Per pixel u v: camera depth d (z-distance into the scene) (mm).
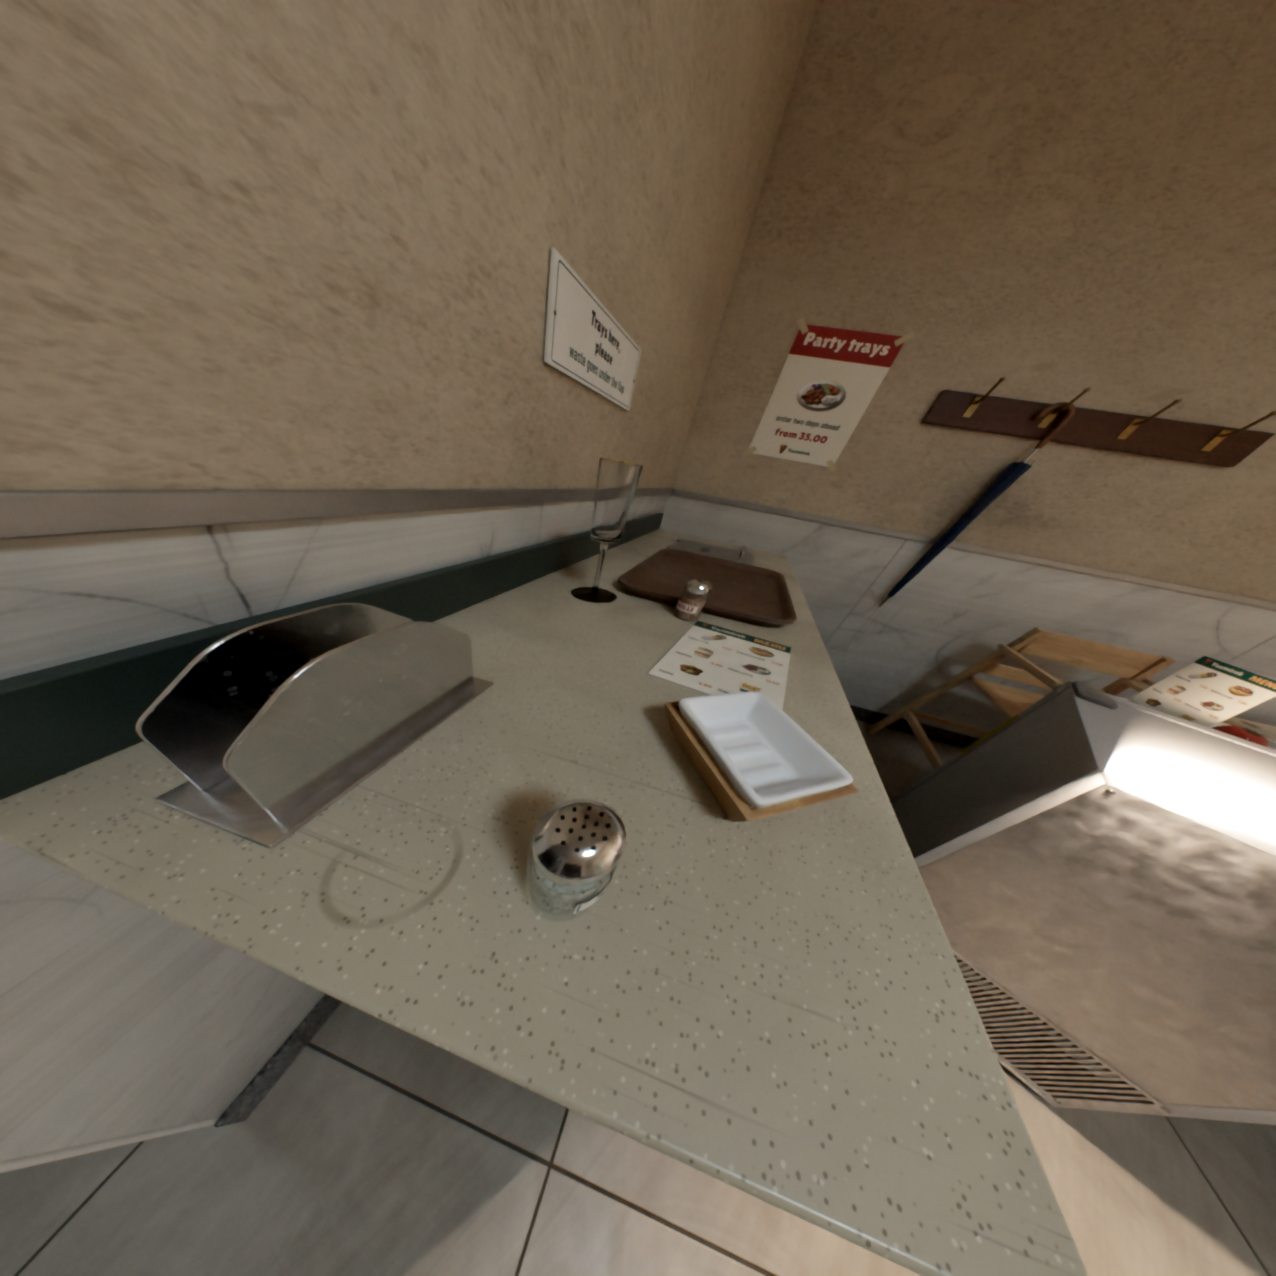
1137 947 520
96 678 195
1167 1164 642
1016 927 619
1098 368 946
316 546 295
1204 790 482
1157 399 950
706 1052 143
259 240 201
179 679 170
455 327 326
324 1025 627
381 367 284
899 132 825
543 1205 511
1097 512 1112
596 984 156
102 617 206
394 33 215
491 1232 487
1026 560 1226
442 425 356
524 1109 582
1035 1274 112
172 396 196
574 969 160
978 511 1146
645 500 1144
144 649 211
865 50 778
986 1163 130
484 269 329
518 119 301
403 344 292
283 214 205
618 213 463
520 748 270
